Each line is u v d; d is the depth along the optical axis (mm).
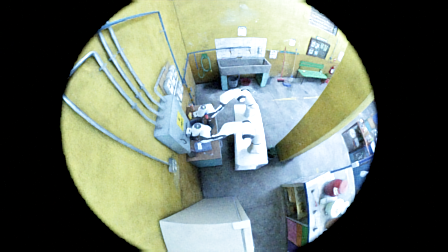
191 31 2023
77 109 206
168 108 1000
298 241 777
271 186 1935
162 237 445
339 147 2075
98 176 271
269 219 1550
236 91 1378
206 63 2943
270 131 2567
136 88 679
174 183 1021
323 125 948
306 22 1568
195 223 539
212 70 3187
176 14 1529
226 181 2087
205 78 3424
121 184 394
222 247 408
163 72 1141
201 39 2265
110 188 311
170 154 1115
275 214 1591
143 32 646
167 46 1272
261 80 3154
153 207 563
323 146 2191
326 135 971
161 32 1020
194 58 2742
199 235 473
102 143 352
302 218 1107
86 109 270
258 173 2111
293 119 2678
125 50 492
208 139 1088
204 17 1728
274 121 2694
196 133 1156
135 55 619
